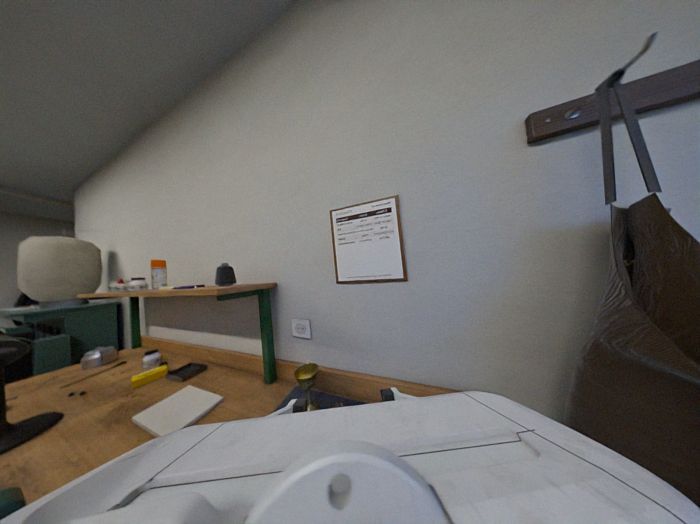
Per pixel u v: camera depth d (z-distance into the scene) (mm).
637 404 203
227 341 666
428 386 379
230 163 657
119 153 1072
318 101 503
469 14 358
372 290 440
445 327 376
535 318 319
